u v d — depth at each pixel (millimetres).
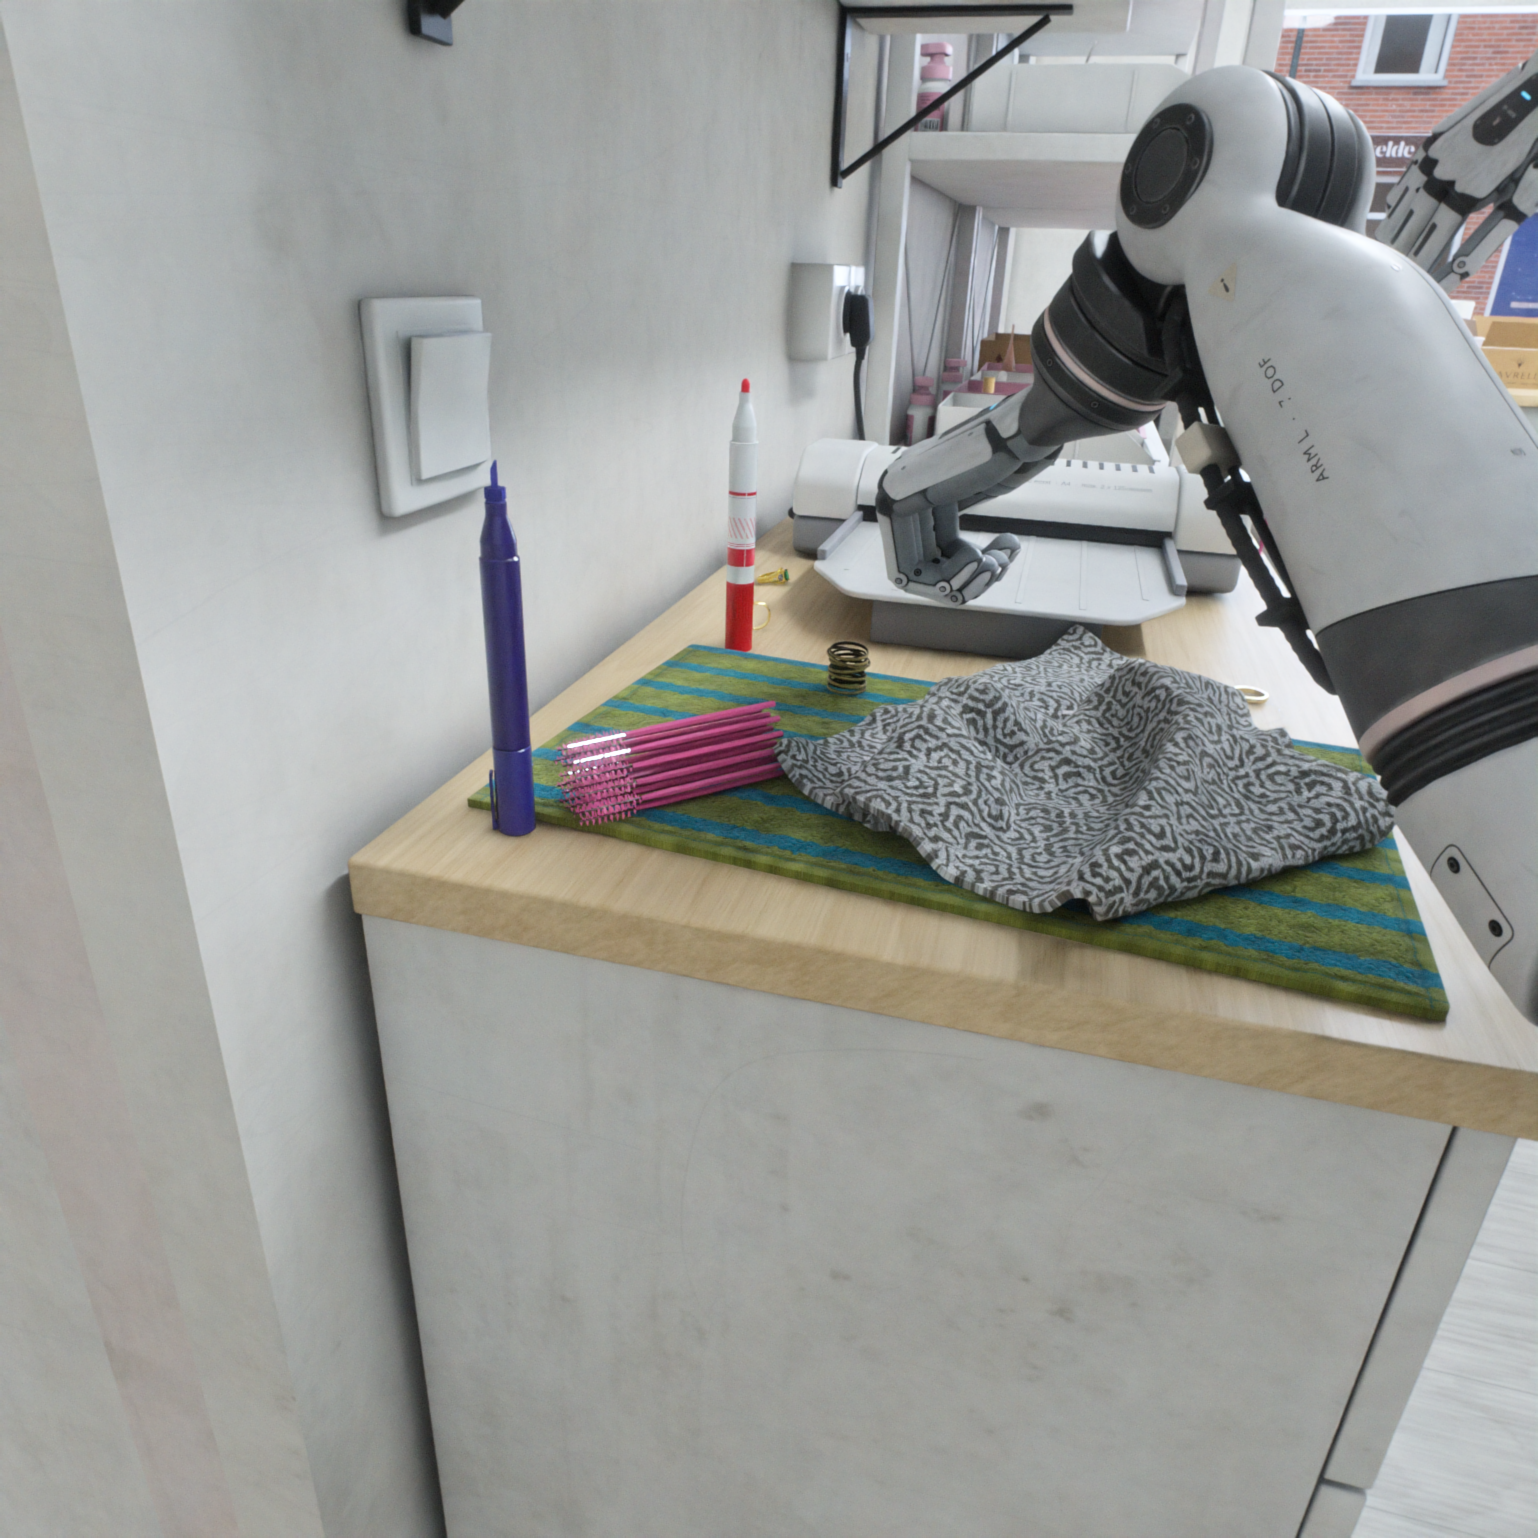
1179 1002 361
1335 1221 378
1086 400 416
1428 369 303
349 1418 514
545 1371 529
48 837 371
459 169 457
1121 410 416
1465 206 652
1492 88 657
